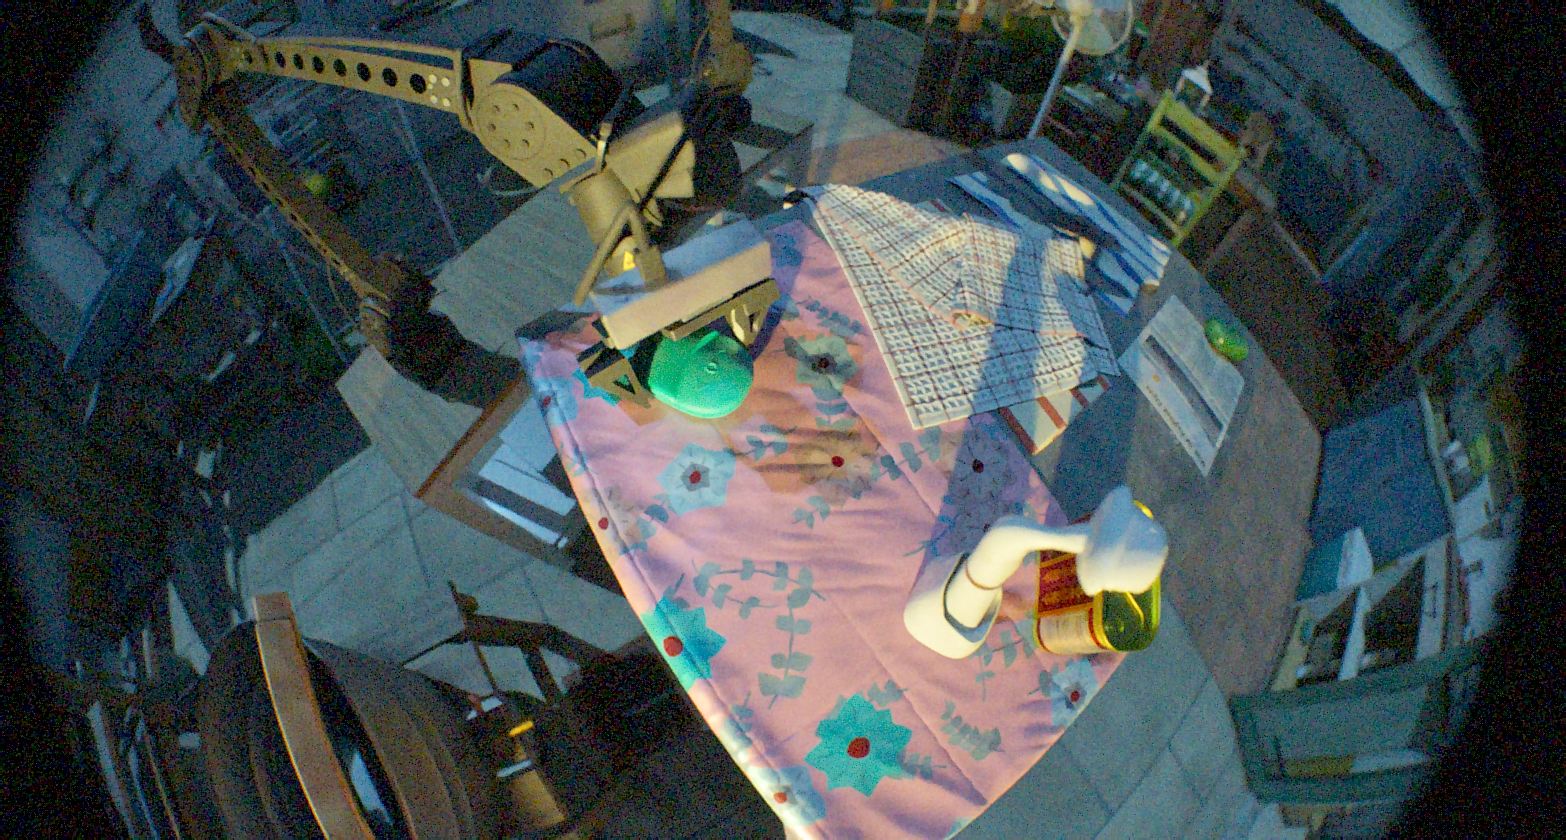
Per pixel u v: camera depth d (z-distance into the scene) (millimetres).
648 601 290
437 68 181
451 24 1538
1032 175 542
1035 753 236
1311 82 1663
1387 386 807
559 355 380
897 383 374
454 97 201
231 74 135
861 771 240
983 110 2002
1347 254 1725
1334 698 394
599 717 895
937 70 1853
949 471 342
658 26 2263
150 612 671
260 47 127
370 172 913
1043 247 446
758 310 348
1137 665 935
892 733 253
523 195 1371
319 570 976
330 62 160
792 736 252
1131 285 463
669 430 351
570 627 998
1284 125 2357
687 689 270
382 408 551
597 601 1034
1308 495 1166
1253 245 2133
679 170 229
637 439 347
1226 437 365
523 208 754
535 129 208
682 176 234
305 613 904
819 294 420
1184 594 1022
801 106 2163
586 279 201
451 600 595
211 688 248
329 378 1288
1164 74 2793
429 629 568
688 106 209
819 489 333
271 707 350
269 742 318
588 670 946
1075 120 2168
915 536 318
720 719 255
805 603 295
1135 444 358
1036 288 427
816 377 377
